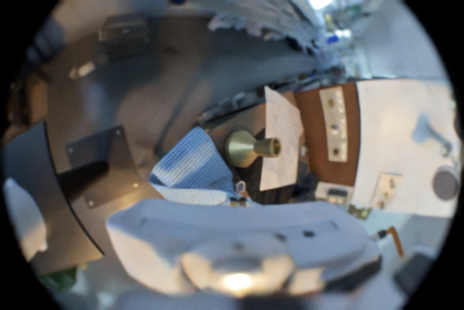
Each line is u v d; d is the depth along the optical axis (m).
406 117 0.133
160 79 0.859
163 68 0.857
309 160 0.532
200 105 1.118
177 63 0.926
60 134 0.380
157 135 0.902
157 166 0.155
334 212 0.078
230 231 0.053
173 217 0.084
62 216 0.095
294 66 2.506
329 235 0.053
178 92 0.974
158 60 0.814
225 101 1.101
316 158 0.498
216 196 0.167
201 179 0.183
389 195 0.247
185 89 1.011
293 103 0.398
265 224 0.078
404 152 0.169
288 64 2.285
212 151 0.192
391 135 0.197
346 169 0.403
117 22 0.347
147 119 0.840
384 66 1.382
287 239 0.062
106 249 0.569
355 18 0.877
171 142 0.979
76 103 0.445
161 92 0.883
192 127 1.087
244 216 0.091
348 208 1.764
